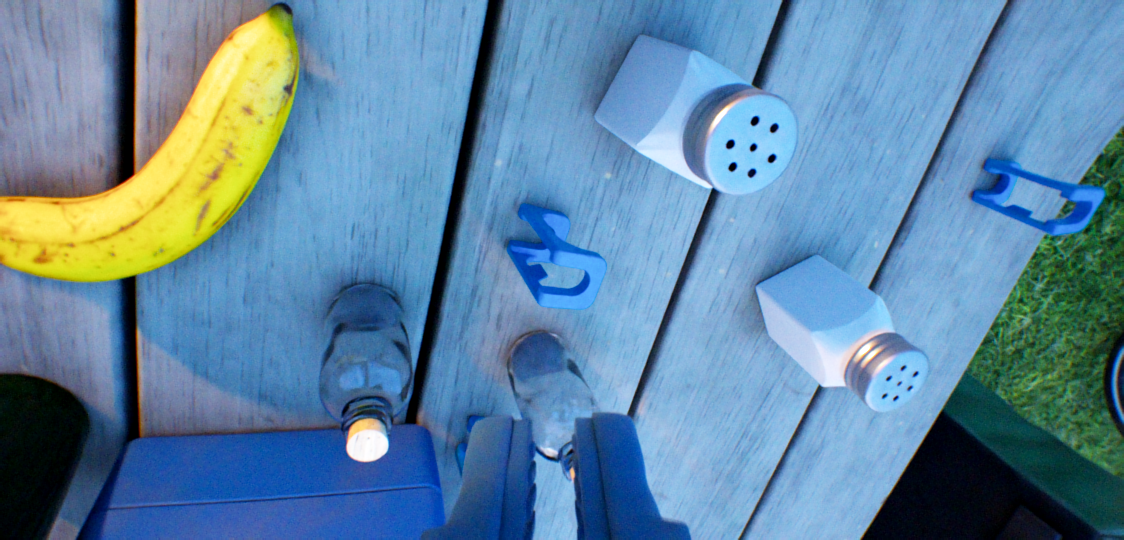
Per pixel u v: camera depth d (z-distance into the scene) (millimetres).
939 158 384
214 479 301
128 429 326
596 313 365
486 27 303
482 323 347
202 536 271
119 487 287
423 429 359
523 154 308
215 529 276
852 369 324
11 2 230
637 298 368
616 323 372
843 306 344
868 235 394
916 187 387
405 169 296
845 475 507
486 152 303
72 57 241
